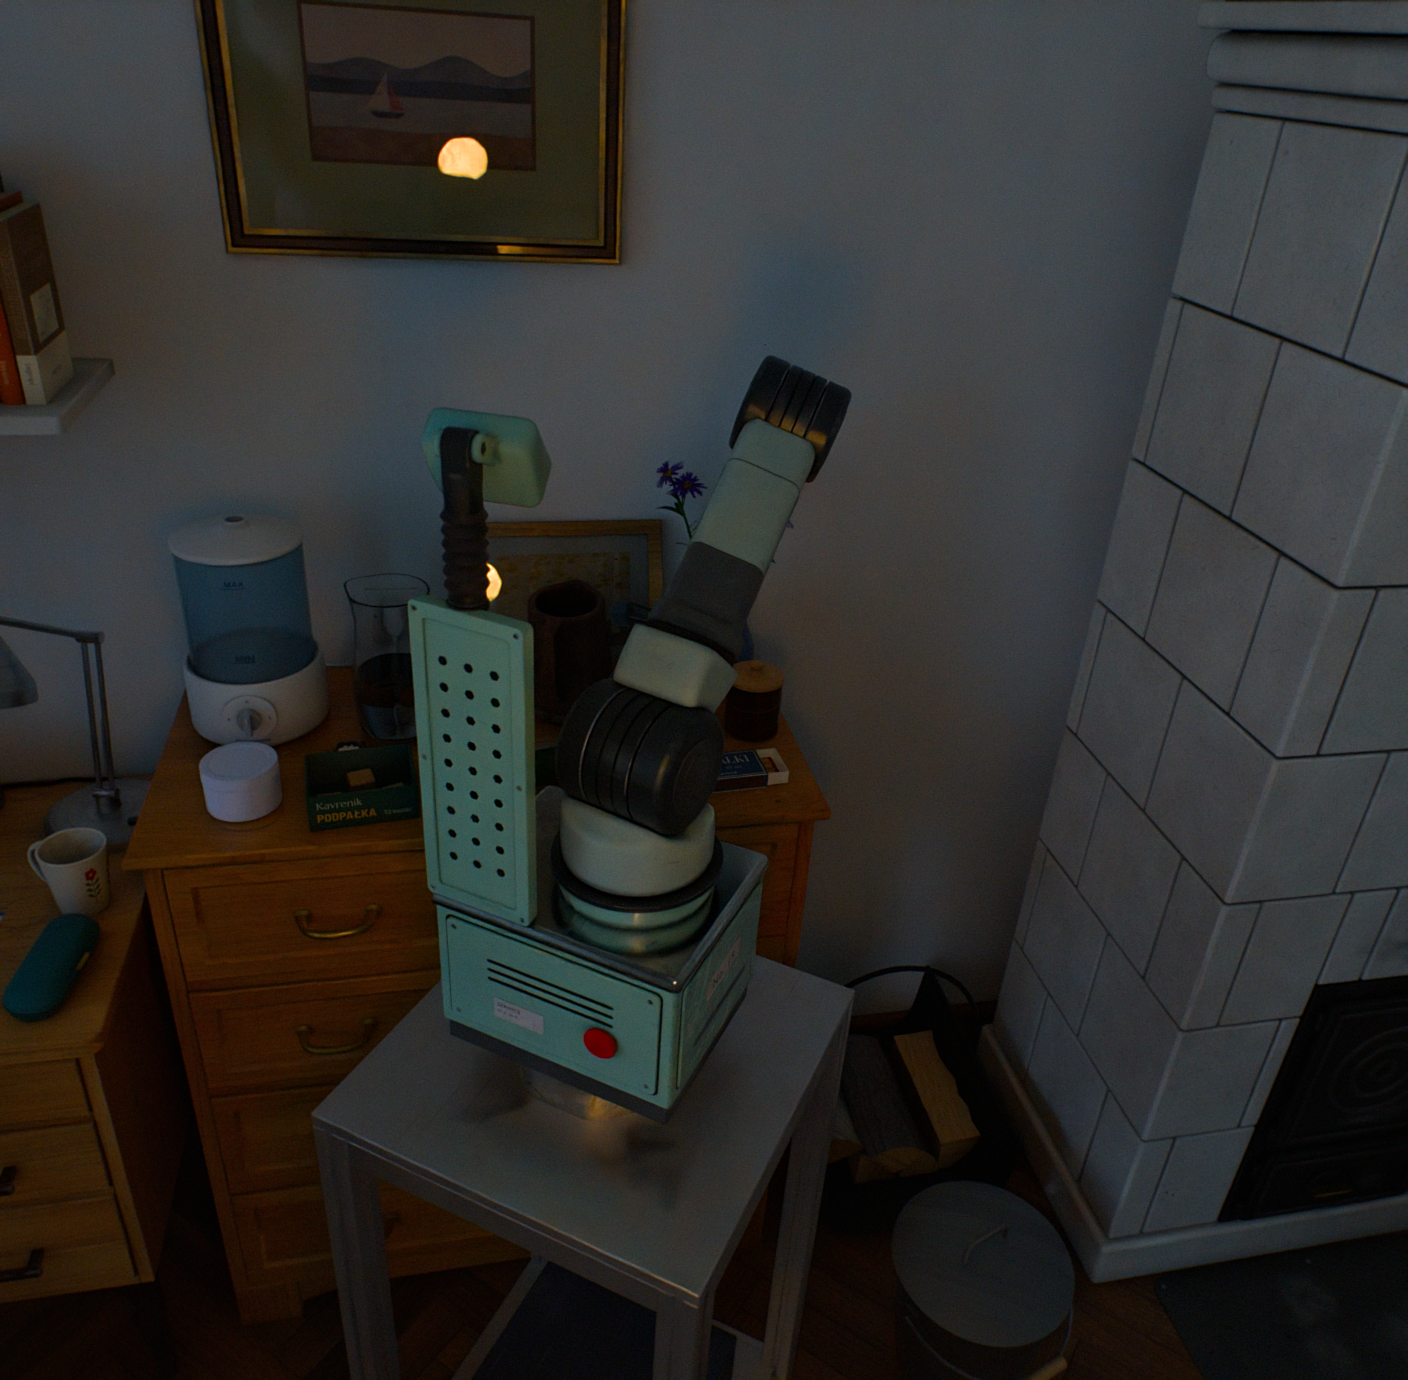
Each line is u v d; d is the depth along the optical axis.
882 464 1.836
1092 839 1.926
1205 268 1.573
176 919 1.425
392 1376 1.377
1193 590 1.631
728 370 1.711
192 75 1.398
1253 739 1.527
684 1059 1.078
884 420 1.801
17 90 1.369
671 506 1.796
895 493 1.866
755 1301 1.913
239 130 1.419
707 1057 1.176
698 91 1.522
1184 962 1.692
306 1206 1.721
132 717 1.779
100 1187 1.484
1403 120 1.230
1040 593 2.018
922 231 1.671
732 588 1.057
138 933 1.524
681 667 1.022
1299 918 1.640
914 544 1.919
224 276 1.510
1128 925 1.832
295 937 1.481
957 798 2.206
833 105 1.564
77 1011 1.379
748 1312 1.907
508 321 1.612
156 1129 1.638
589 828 1.038
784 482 1.095
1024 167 1.658
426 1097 1.177
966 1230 1.740
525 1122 1.158
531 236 1.547
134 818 1.666
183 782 1.503
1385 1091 1.855
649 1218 1.074
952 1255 1.705
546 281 1.597
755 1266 1.966
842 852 2.211
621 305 1.633
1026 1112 2.176
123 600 1.689
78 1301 1.839
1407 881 1.651
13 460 1.565
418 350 1.606
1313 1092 1.821
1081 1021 1.996
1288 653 1.450
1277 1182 1.925
